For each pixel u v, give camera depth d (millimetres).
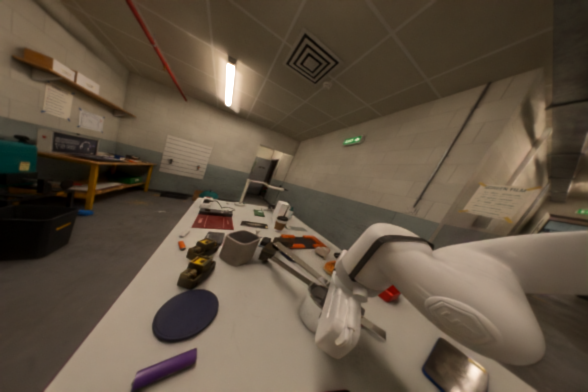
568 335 1551
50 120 1591
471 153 1136
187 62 1809
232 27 1216
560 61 795
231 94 2268
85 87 1648
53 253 1031
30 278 834
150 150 2829
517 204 902
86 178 2248
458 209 1246
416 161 1447
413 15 868
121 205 2057
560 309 2152
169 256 395
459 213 1293
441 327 123
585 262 123
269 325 277
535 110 1180
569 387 968
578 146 1403
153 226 1709
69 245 1135
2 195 1012
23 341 594
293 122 2840
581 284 129
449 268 136
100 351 191
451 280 125
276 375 209
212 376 193
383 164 1738
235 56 1523
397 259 158
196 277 319
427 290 133
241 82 1951
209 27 1266
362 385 221
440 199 1216
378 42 1060
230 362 211
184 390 176
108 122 2313
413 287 142
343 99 1790
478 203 1035
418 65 1156
